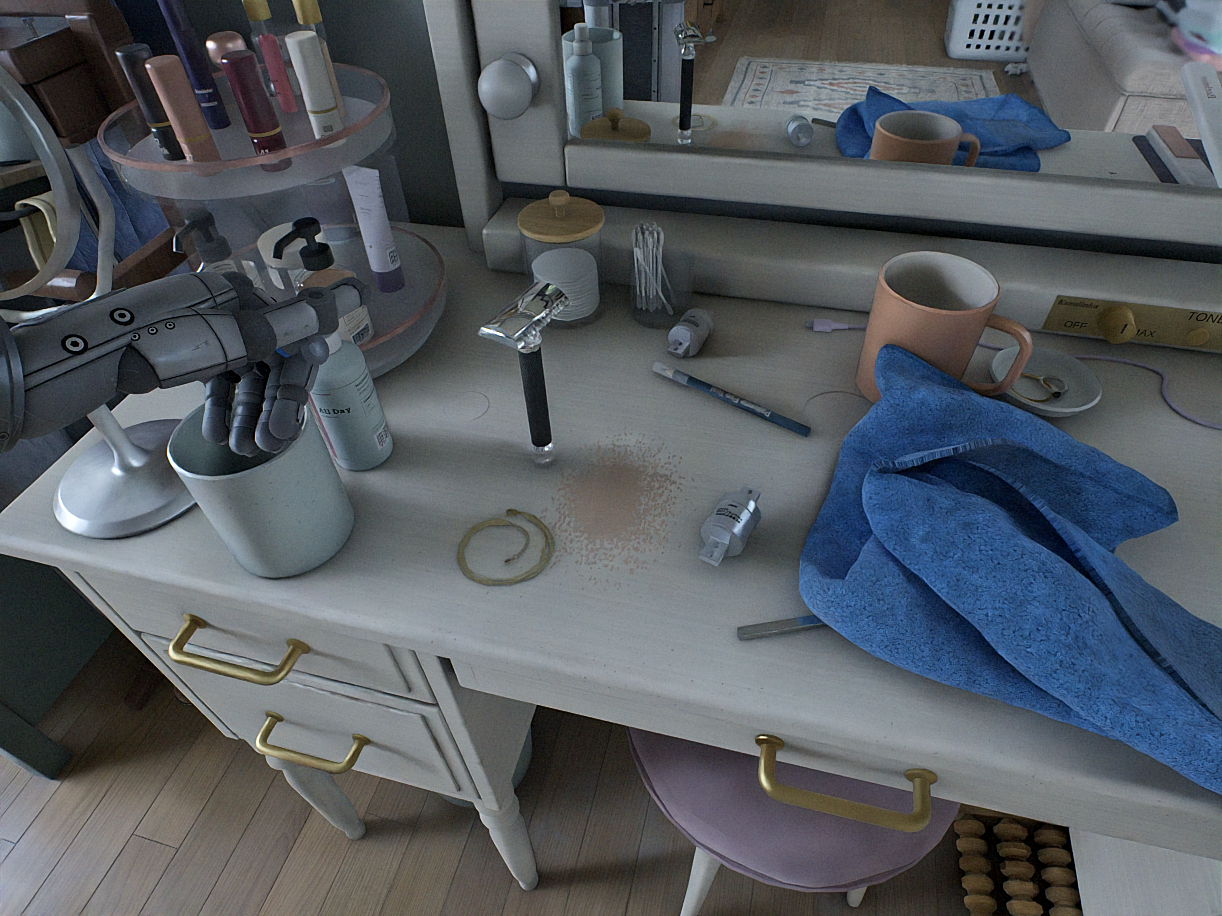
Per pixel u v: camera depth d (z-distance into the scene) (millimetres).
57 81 541
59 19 595
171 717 1189
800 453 518
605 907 978
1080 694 351
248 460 469
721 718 397
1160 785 349
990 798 422
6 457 725
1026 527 424
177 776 1119
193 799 1094
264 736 640
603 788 1089
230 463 459
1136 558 444
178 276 303
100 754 1147
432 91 699
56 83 540
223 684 631
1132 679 357
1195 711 344
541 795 1085
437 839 1045
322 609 437
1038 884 979
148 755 1144
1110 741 365
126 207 759
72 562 476
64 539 481
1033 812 421
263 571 446
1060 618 370
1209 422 522
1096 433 523
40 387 254
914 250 625
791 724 383
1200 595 424
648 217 682
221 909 988
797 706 384
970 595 381
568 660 408
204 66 516
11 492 774
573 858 1022
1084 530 433
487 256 695
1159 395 550
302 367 341
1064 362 559
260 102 454
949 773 413
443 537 473
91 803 1093
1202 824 351
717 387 559
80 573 540
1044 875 946
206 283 304
